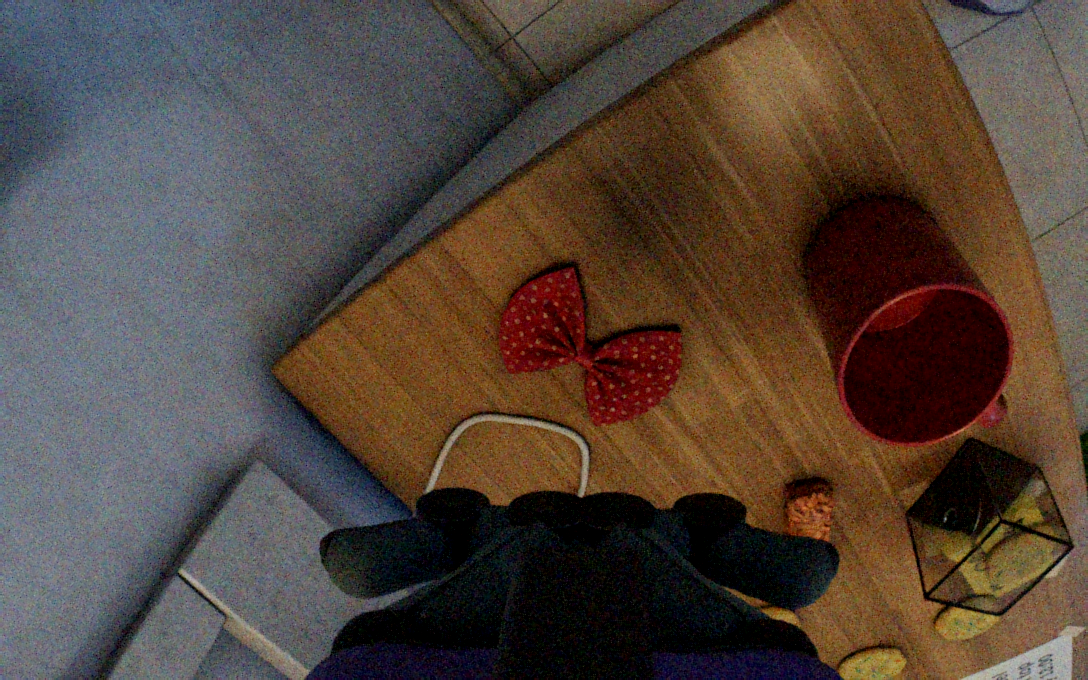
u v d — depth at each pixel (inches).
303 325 19.93
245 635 12.75
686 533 5.13
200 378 15.90
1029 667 19.03
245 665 12.93
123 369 13.98
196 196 18.32
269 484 14.94
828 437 14.98
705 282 13.56
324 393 17.34
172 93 18.96
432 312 15.25
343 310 15.79
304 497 16.97
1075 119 37.54
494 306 14.85
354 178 25.57
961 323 11.05
